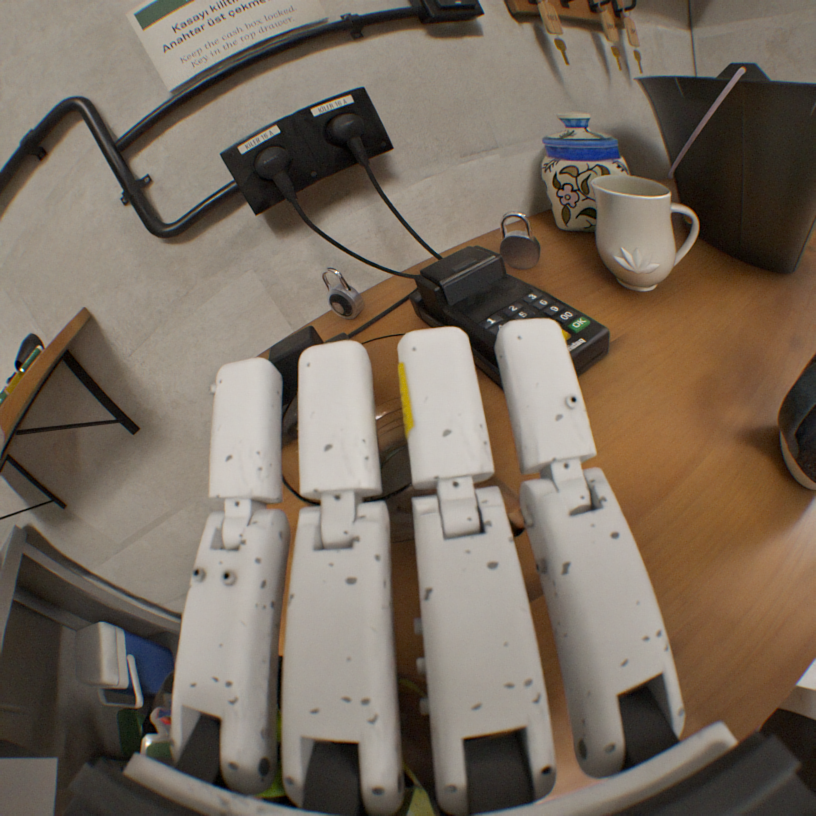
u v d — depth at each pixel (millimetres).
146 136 206
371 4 176
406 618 180
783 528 101
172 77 163
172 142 232
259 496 58
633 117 358
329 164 294
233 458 59
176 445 499
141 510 547
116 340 354
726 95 95
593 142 267
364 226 409
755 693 55
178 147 241
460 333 65
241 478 58
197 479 559
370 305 427
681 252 226
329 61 233
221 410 63
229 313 413
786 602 74
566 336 223
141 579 680
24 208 154
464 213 439
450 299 295
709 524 137
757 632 77
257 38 171
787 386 145
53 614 552
